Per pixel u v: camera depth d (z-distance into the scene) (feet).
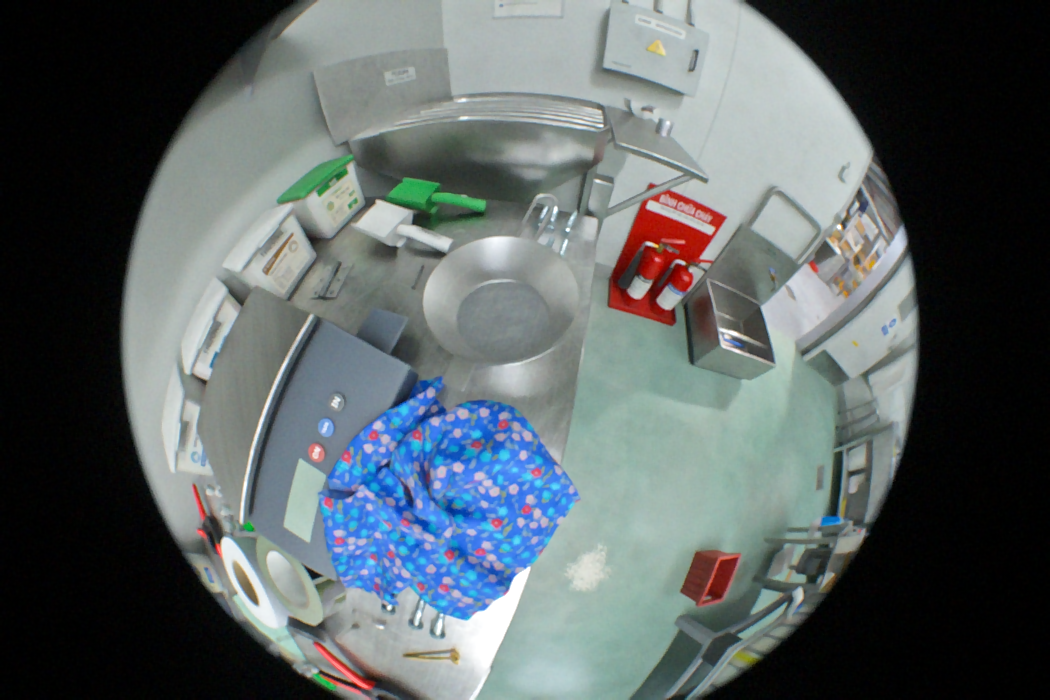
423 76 1.529
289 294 1.015
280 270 0.897
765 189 1.844
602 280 4.738
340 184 1.118
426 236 1.068
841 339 2.290
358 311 0.968
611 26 0.873
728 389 3.577
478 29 1.274
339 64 0.632
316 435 0.512
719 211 2.617
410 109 1.711
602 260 4.455
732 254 2.973
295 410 0.503
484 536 0.547
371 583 0.429
